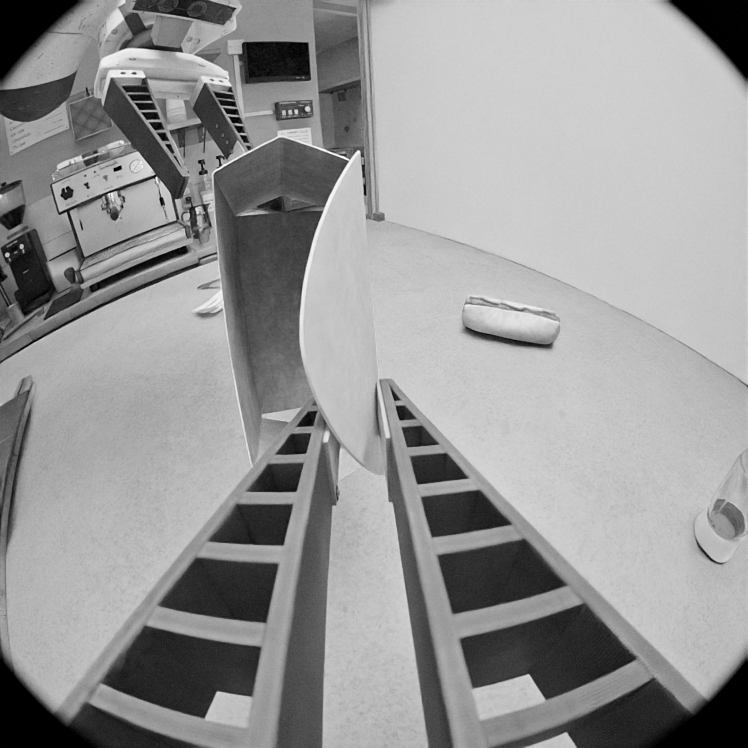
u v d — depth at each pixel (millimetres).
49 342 557
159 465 307
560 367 408
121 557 219
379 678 161
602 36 283
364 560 235
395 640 184
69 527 231
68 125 733
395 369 420
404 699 148
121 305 659
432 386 392
